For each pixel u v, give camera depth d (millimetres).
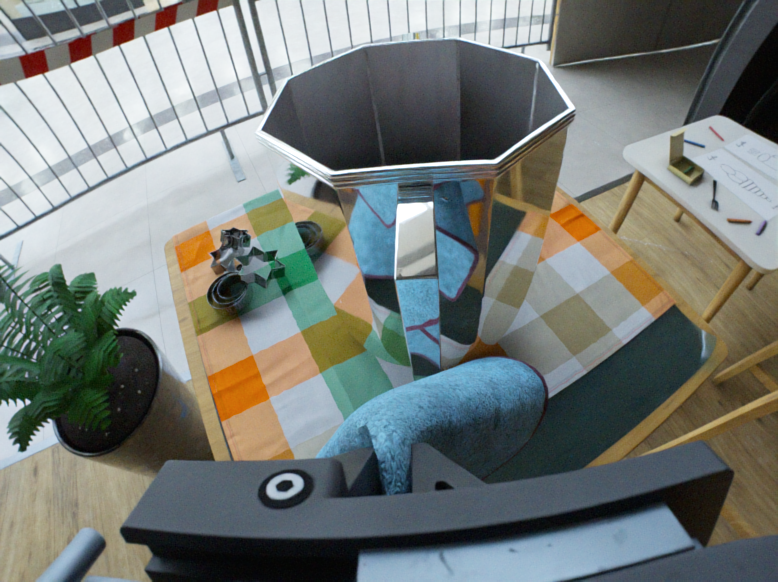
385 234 233
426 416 114
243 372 452
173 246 590
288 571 50
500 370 164
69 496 1043
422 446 101
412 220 187
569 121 219
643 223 1567
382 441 97
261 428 411
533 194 244
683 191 919
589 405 400
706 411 1071
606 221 1583
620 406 395
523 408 157
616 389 406
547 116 264
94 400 611
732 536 849
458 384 140
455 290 275
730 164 993
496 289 293
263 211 614
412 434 105
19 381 593
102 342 645
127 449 745
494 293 295
